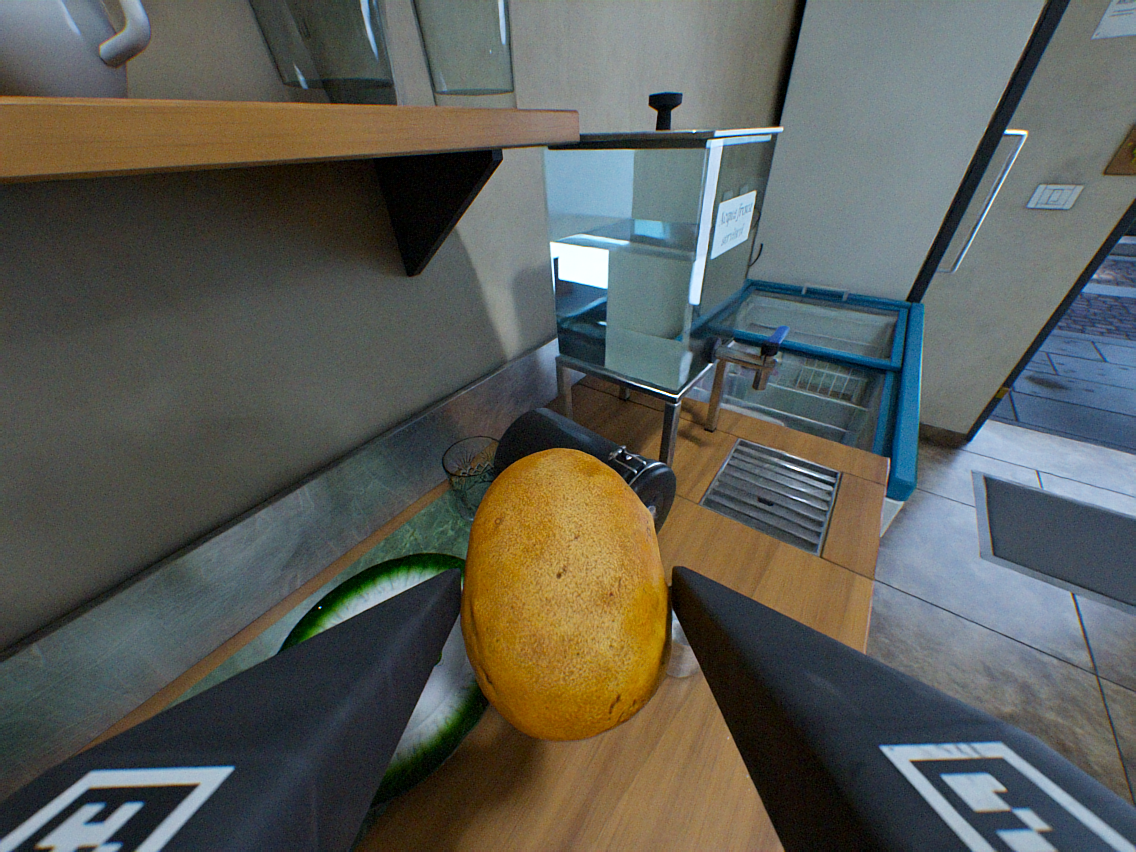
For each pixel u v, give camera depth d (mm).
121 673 351
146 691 371
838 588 442
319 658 77
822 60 1156
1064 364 2634
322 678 71
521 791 314
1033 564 1461
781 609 425
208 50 284
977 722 60
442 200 365
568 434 445
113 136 139
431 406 547
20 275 251
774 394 1672
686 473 597
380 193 408
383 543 509
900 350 1046
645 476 381
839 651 80
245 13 292
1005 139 1417
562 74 549
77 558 314
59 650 313
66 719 330
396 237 433
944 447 2006
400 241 433
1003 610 1336
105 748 55
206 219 311
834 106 1191
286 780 51
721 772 319
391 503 534
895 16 1040
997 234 1545
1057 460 1906
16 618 298
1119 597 1352
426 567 459
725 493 564
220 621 404
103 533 322
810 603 430
